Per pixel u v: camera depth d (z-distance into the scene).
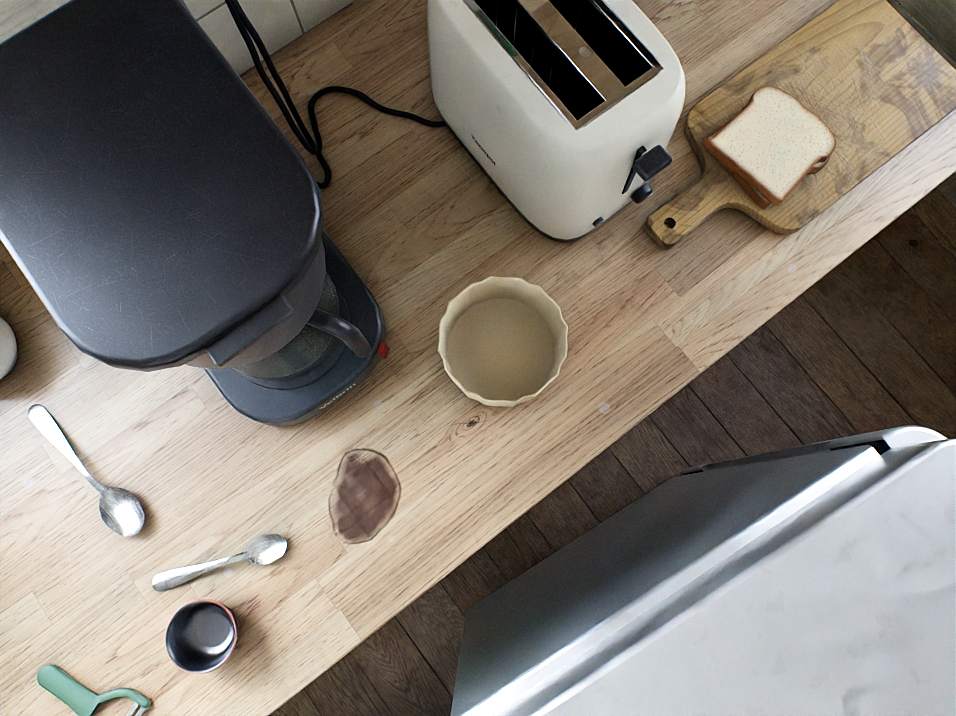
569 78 0.667
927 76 0.838
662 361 0.784
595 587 0.949
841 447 0.907
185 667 0.682
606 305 0.796
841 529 0.687
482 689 0.786
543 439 0.765
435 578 0.735
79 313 0.445
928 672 0.661
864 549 0.683
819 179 0.810
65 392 0.773
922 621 0.670
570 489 1.650
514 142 0.686
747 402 1.694
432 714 1.549
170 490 0.752
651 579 0.805
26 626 0.723
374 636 1.582
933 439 0.798
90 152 0.468
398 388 0.776
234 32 0.791
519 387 0.772
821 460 0.866
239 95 0.477
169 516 0.746
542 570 1.422
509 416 0.770
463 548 0.741
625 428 0.768
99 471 0.756
